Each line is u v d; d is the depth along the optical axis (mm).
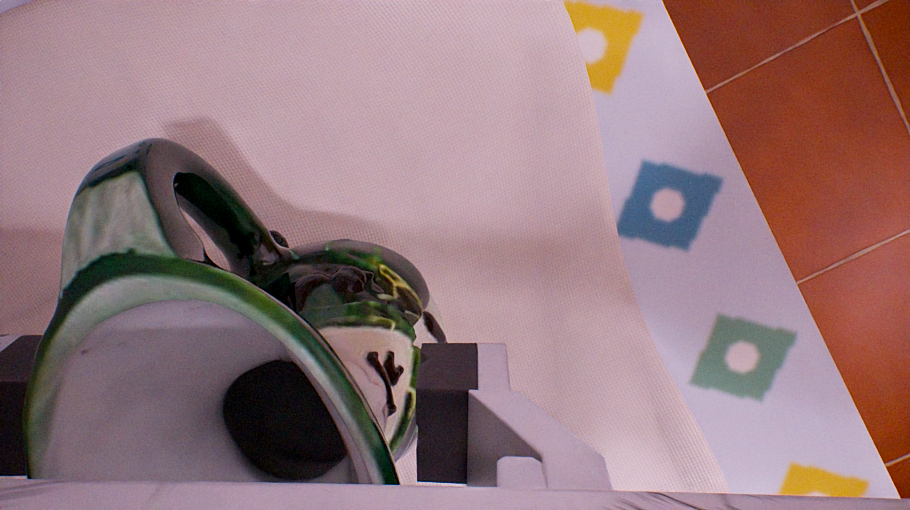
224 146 197
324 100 195
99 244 100
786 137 1054
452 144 194
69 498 69
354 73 193
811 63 1038
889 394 1096
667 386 198
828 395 199
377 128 195
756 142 1058
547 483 83
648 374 198
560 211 194
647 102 190
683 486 203
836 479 201
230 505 68
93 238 101
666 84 189
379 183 197
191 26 194
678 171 192
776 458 201
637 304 196
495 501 70
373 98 194
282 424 183
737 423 200
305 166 197
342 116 195
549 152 192
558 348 200
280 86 195
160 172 111
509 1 188
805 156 1056
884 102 1039
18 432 108
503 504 69
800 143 1054
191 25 194
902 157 1048
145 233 99
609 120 191
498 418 97
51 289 207
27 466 103
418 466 110
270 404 184
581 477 84
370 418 97
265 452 160
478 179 195
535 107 191
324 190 197
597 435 202
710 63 1046
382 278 154
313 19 191
